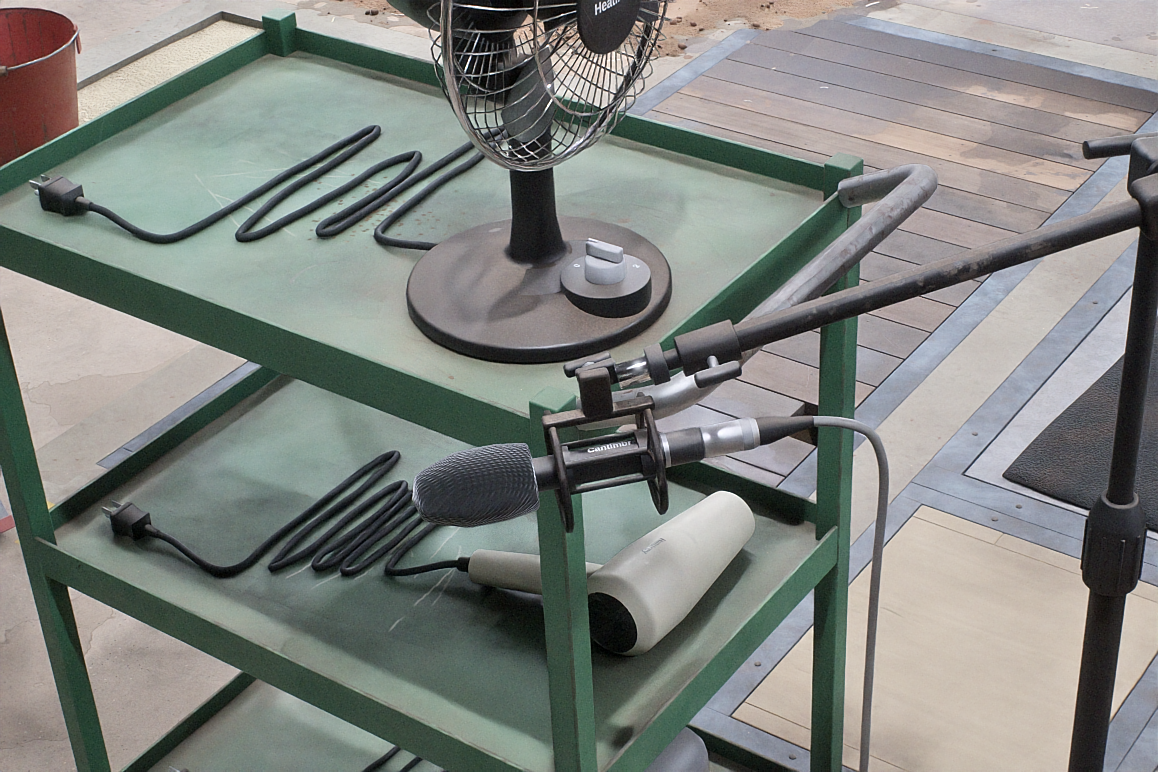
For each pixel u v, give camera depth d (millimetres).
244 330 1555
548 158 1483
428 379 1455
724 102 3799
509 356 1509
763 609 1782
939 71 3869
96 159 1834
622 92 1470
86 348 3169
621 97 1467
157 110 1909
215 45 4183
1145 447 2805
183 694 2480
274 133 1862
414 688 1746
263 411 2118
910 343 3069
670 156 1785
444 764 1684
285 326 1526
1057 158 3548
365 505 1962
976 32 4011
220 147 1843
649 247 1618
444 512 1204
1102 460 2784
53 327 3228
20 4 4371
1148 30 3981
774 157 1729
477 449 1215
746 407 2944
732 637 1745
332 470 2023
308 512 1956
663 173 1759
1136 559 1369
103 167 1820
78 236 1713
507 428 1428
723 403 2956
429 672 1762
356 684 1754
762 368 3030
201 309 1575
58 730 2437
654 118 3757
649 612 1724
